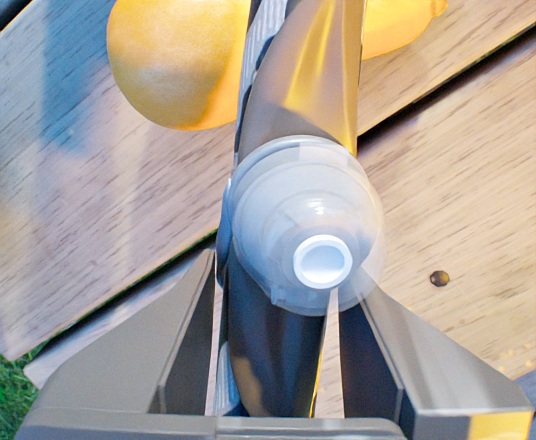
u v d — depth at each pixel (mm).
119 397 107
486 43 260
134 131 305
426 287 304
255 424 101
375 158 287
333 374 332
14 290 354
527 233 285
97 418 100
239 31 220
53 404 103
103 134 308
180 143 302
